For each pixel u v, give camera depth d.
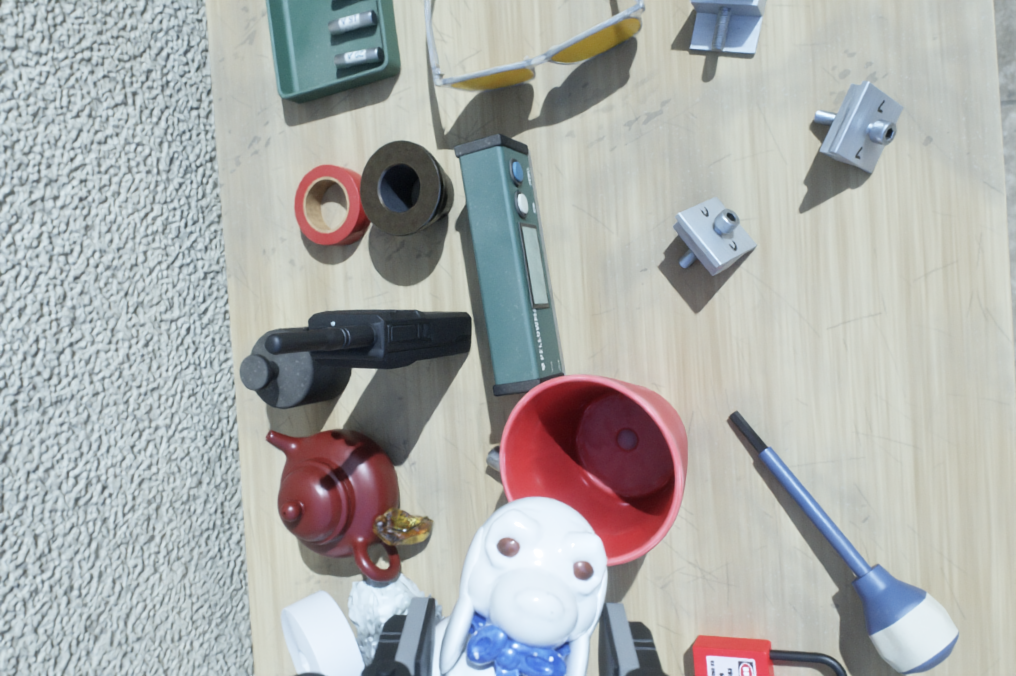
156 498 0.668
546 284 0.557
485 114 0.586
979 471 0.469
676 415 0.517
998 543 0.466
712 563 0.535
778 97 0.504
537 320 0.532
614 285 0.552
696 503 0.537
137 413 0.655
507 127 0.580
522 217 0.533
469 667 0.234
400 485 0.631
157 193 0.685
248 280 0.683
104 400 0.628
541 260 0.552
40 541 0.575
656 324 0.542
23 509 0.564
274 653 0.690
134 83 0.669
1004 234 0.458
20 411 0.566
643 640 0.232
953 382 0.472
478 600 0.233
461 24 0.591
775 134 0.506
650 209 0.540
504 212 0.523
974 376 0.468
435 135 0.604
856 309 0.492
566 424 0.547
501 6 0.577
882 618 0.459
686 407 0.536
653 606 0.552
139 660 0.645
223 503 0.734
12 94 0.571
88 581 0.608
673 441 0.445
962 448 0.472
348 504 0.583
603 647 0.236
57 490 0.589
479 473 0.602
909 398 0.482
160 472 0.673
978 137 0.461
